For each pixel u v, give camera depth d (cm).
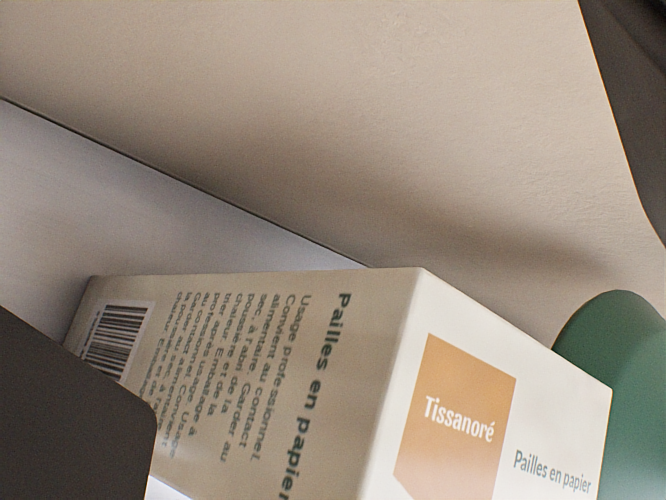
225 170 30.8
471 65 17.4
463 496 15.0
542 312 44.5
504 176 23.9
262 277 18.9
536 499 17.2
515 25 15.3
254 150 27.3
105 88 24.6
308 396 15.1
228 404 17.4
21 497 6.4
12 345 7.0
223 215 35.4
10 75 25.6
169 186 33.2
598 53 5.0
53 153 29.4
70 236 29.8
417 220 31.3
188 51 20.3
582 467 18.9
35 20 20.7
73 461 7.1
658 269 30.0
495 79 17.7
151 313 23.6
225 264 35.4
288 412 15.4
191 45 19.9
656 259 28.8
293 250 38.6
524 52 16.2
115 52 21.5
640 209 23.9
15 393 6.8
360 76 19.3
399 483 13.6
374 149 24.3
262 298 18.4
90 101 26.3
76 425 7.3
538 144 20.8
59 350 7.6
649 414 23.6
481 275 38.7
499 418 16.1
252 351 17.6
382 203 30.1
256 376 17.0
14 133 28.3
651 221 6.2
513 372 16.5
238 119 24.5
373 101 20.6
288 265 38.3
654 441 23.4
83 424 7.4
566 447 18.3
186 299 22.0
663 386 24.5
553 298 40.0
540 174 23.0
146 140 29.3
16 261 28.2
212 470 16.8
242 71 20.7
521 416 16.7
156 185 32.7
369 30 16.9
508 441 16.3
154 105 25.1
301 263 39.0
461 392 15.1
